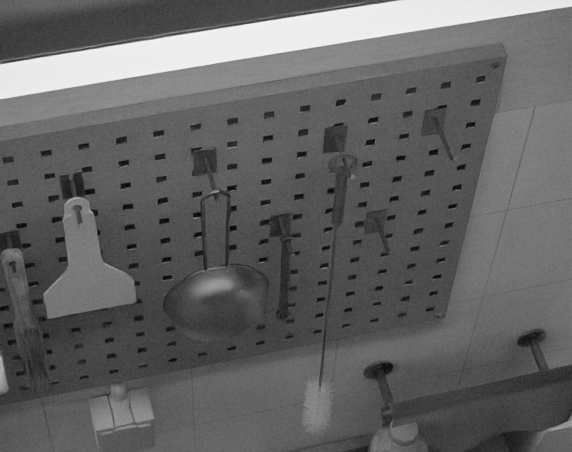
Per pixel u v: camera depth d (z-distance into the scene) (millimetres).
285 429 2097
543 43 1499
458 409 1984
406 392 2095
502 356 2076
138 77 1388
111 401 1858
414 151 1567
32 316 1586
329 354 1941
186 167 1491
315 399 1875
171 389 1914
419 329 1946
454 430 2027
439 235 1722
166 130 1433
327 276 1736
